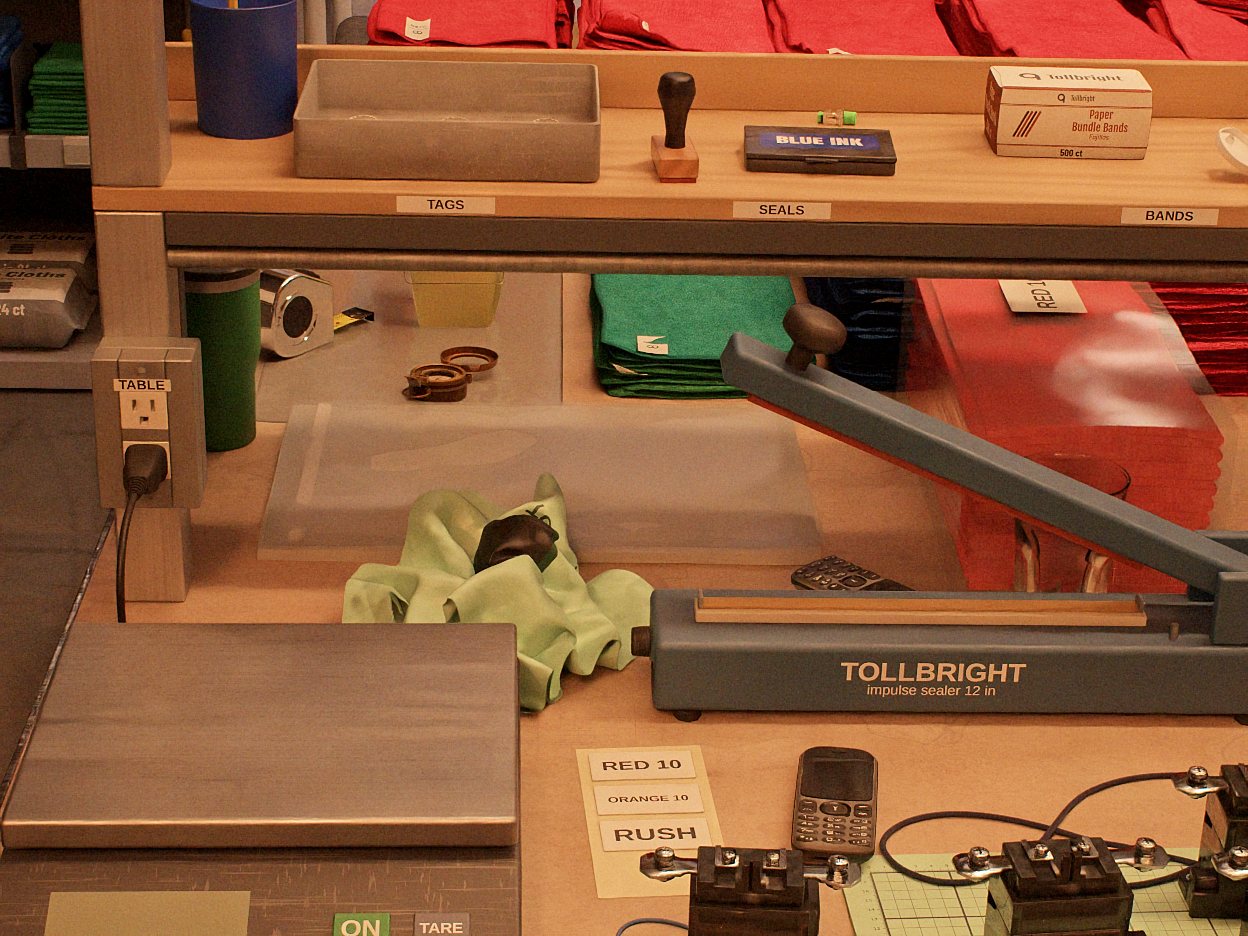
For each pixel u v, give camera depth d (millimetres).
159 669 1540
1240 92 1938
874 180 1768
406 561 1855
